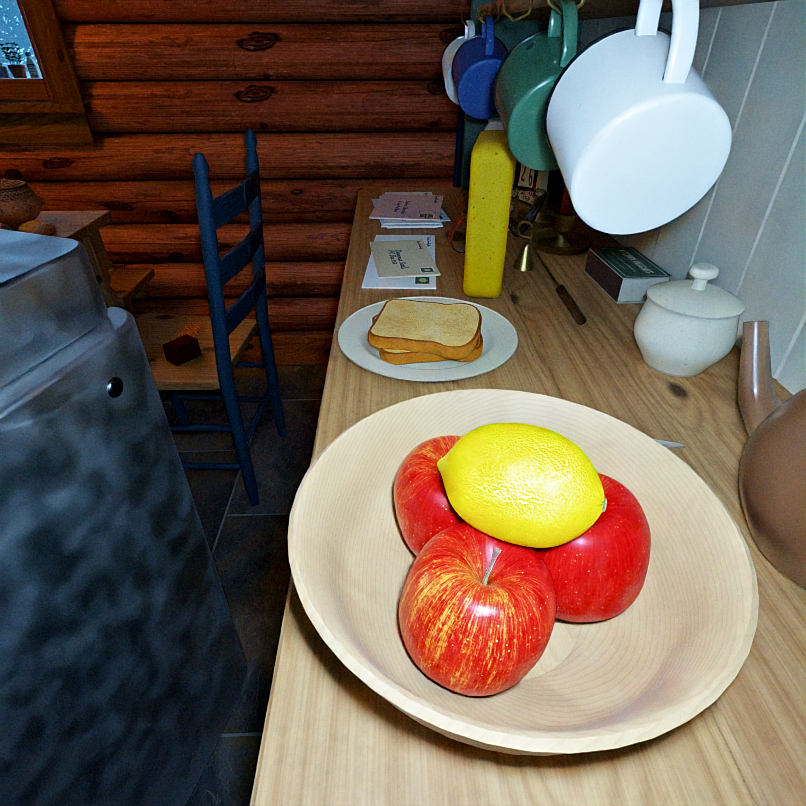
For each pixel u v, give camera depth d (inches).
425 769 9.87
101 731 27.43
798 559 11.94
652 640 10.56
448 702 9.72
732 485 16.14
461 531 10.16
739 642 8.33
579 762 9.96
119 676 28.05
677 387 20.69
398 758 10.02
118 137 70.27
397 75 67.27
